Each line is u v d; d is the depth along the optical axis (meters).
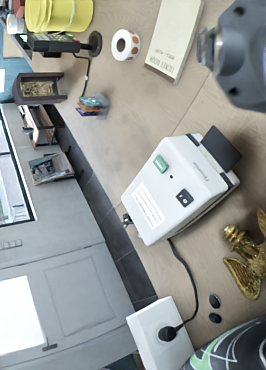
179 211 0.321
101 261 2.288
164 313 0.432
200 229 0.389
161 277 0.505
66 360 1.583
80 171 2.892
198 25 0.317
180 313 0.427
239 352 0.153
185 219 0.316
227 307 0.299
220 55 0.057
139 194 0.418
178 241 0.451
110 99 0.654
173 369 0.331
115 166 0.680
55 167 2.912
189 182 0.298
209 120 0.348
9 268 2.159
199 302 0.374
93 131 0.780
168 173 0.339
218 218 0.344
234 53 0.051
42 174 2.863
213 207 0.356
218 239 0.343
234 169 0.307
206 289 0.360
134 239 0.617
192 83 0.370
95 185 2.560
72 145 3.023
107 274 2.189
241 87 0.055
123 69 0.569
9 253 2.268
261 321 0.184
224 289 0.315
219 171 0.304
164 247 0.496
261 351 0.125
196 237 0.399
